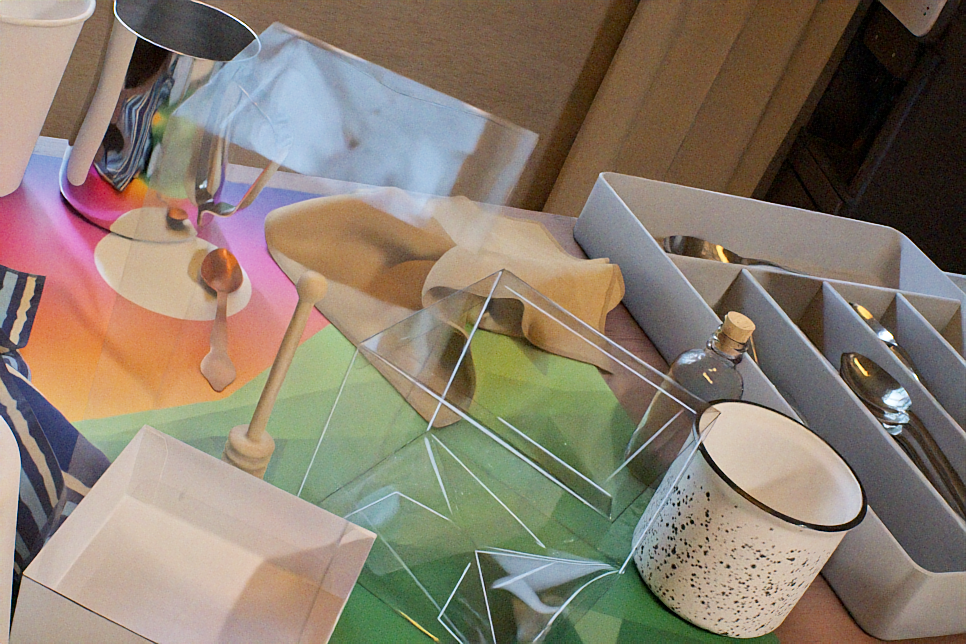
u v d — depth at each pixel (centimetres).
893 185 195.8
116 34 65.1
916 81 187.4
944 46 183.9
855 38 208.4
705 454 58.0
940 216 199.4
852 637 64.9
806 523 56.4
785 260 102.3
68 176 68.8
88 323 61.9
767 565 57.8
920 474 72.7
